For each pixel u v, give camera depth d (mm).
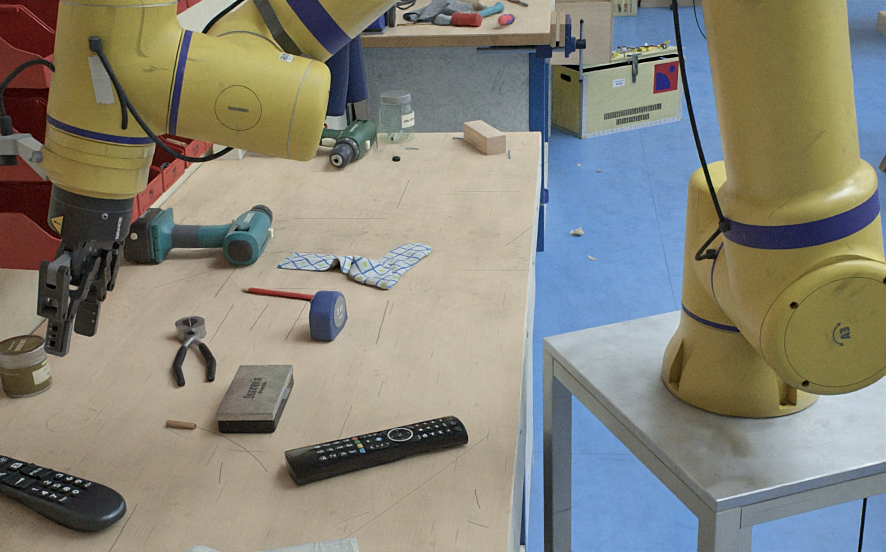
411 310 1735
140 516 1264
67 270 1079
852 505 2774
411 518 1236
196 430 1429
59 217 1096
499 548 1181
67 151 1063
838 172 1145
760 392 1402
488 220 2090
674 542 2656
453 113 4172
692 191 1386
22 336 1554
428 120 4193
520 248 1955
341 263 1881
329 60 3215
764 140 1133
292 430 1418
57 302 1128
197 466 1352
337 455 1318
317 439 1395
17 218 1432
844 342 1190
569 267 4197
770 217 1155
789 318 1172
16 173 1407
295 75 1074
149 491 1308
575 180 5132
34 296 1732
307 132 1079
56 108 1059
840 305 1172
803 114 1112
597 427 3137
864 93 6261
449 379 1524
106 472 1350
